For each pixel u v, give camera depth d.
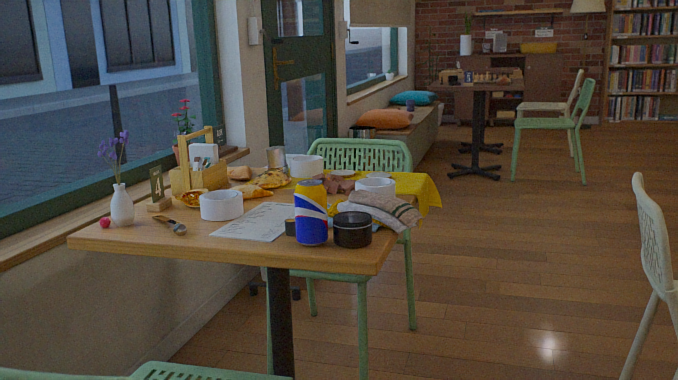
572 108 7.071
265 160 2.994
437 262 3.006
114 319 1.878
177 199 1.448
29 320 1.539
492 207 3.897
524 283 2.729
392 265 2.986
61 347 1.656
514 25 7.017
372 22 4.944
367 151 2.238
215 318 2.484
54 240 1.585
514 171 4.505
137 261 1.983
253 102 2.824
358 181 1.467
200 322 2.393
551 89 6.691
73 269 1.689
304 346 2.239
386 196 1.323
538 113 6.797
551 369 2.039
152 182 1.423
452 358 2.126
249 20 2.705
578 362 2.075
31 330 1.547
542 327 2.324
